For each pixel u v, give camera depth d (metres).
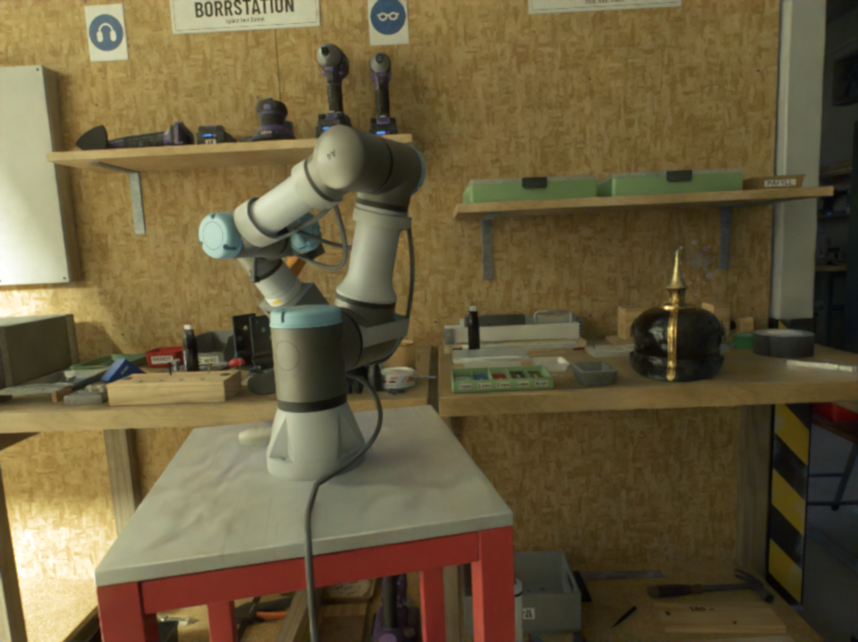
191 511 0.598
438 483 0.641
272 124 1.398
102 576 0.492
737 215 1.573
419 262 1.608
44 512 1.735
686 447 1.666
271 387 1.158
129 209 1.605
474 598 0.600
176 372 1.266
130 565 0.497
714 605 1.467
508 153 1.563
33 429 1.089
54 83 1.550
